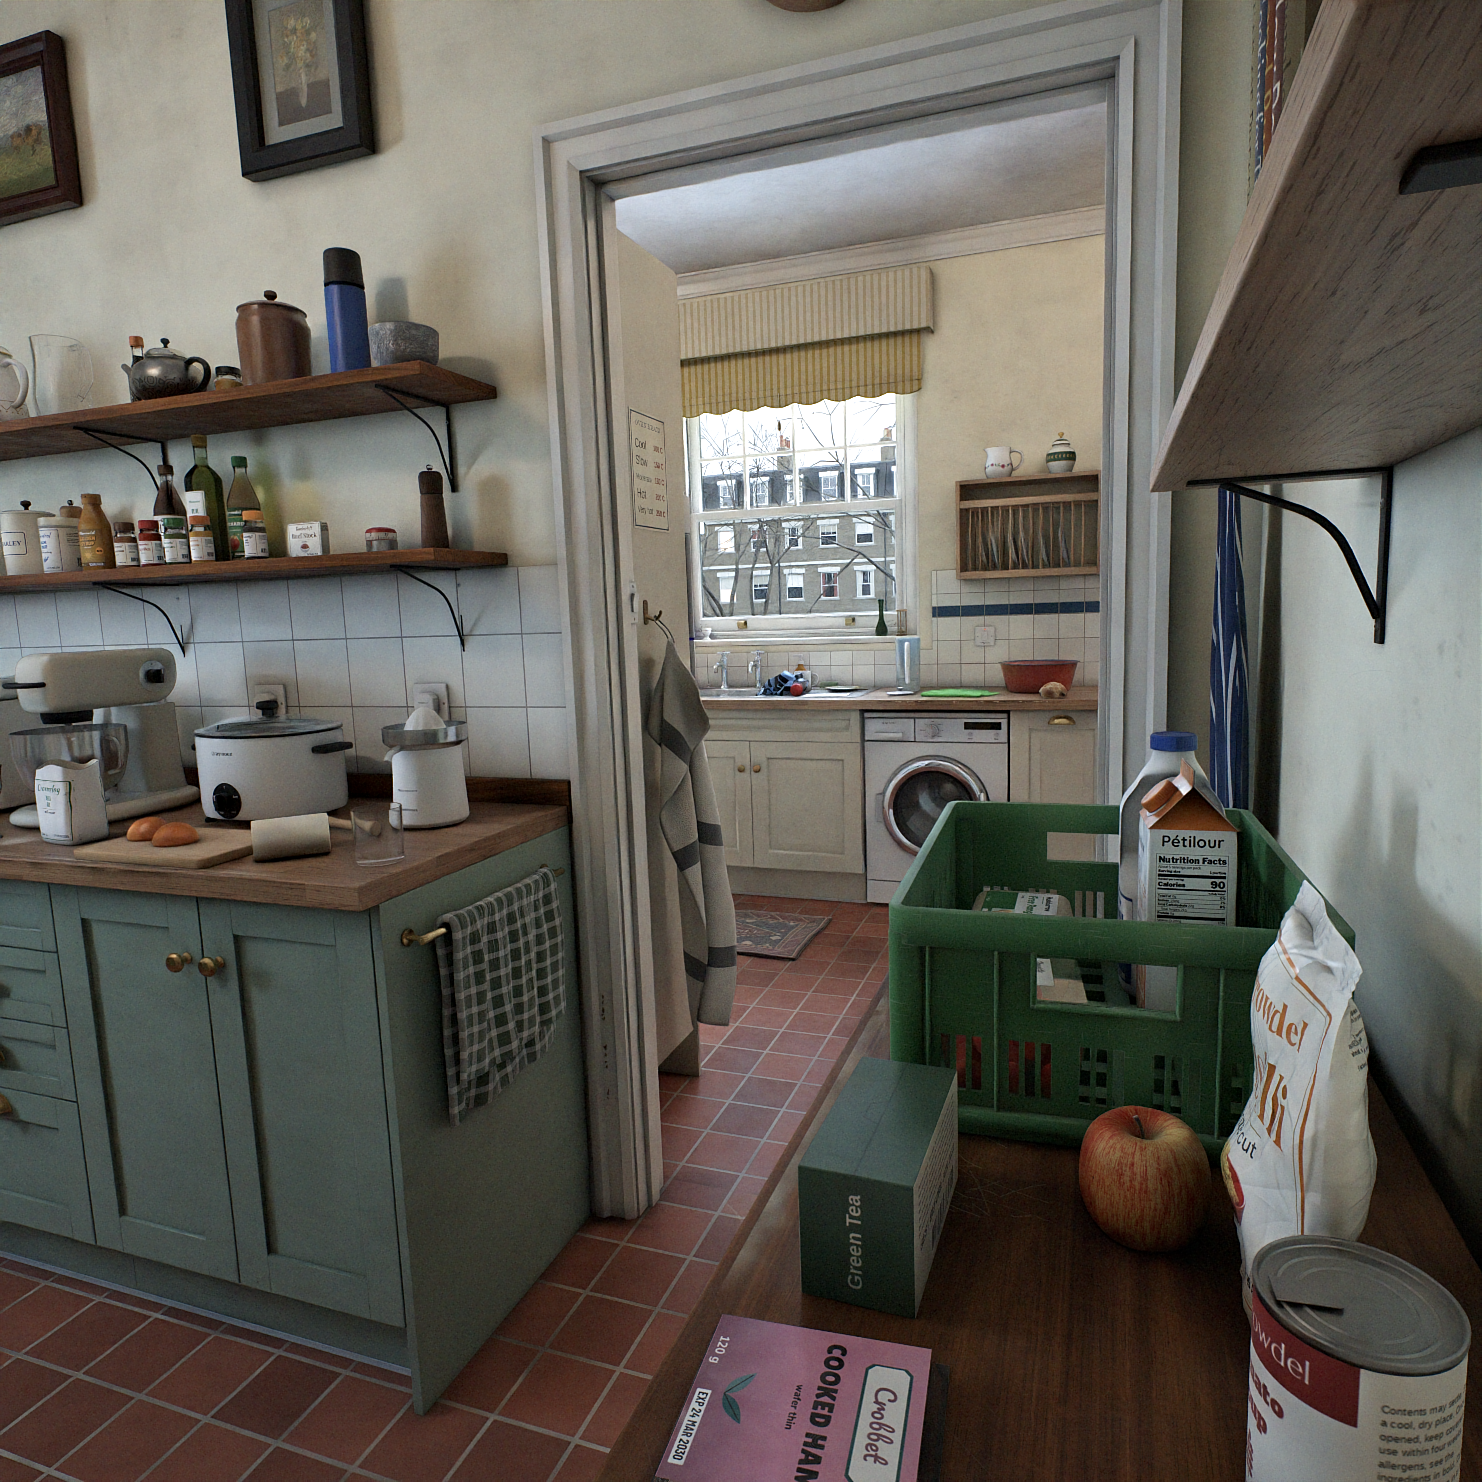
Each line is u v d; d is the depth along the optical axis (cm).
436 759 179.5
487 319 192.8
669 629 249.2
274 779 186.9
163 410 194.7
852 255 436.2
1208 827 77.7
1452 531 68.4
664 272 243.7
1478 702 63.2
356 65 190.6
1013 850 104.7
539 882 179.8
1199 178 148.1
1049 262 412.7
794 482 482.1
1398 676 80.4
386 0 191.0
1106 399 160.1
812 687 470.3
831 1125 57.9
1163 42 145.3
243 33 198.4
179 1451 153.5
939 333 431.8
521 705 201.5
